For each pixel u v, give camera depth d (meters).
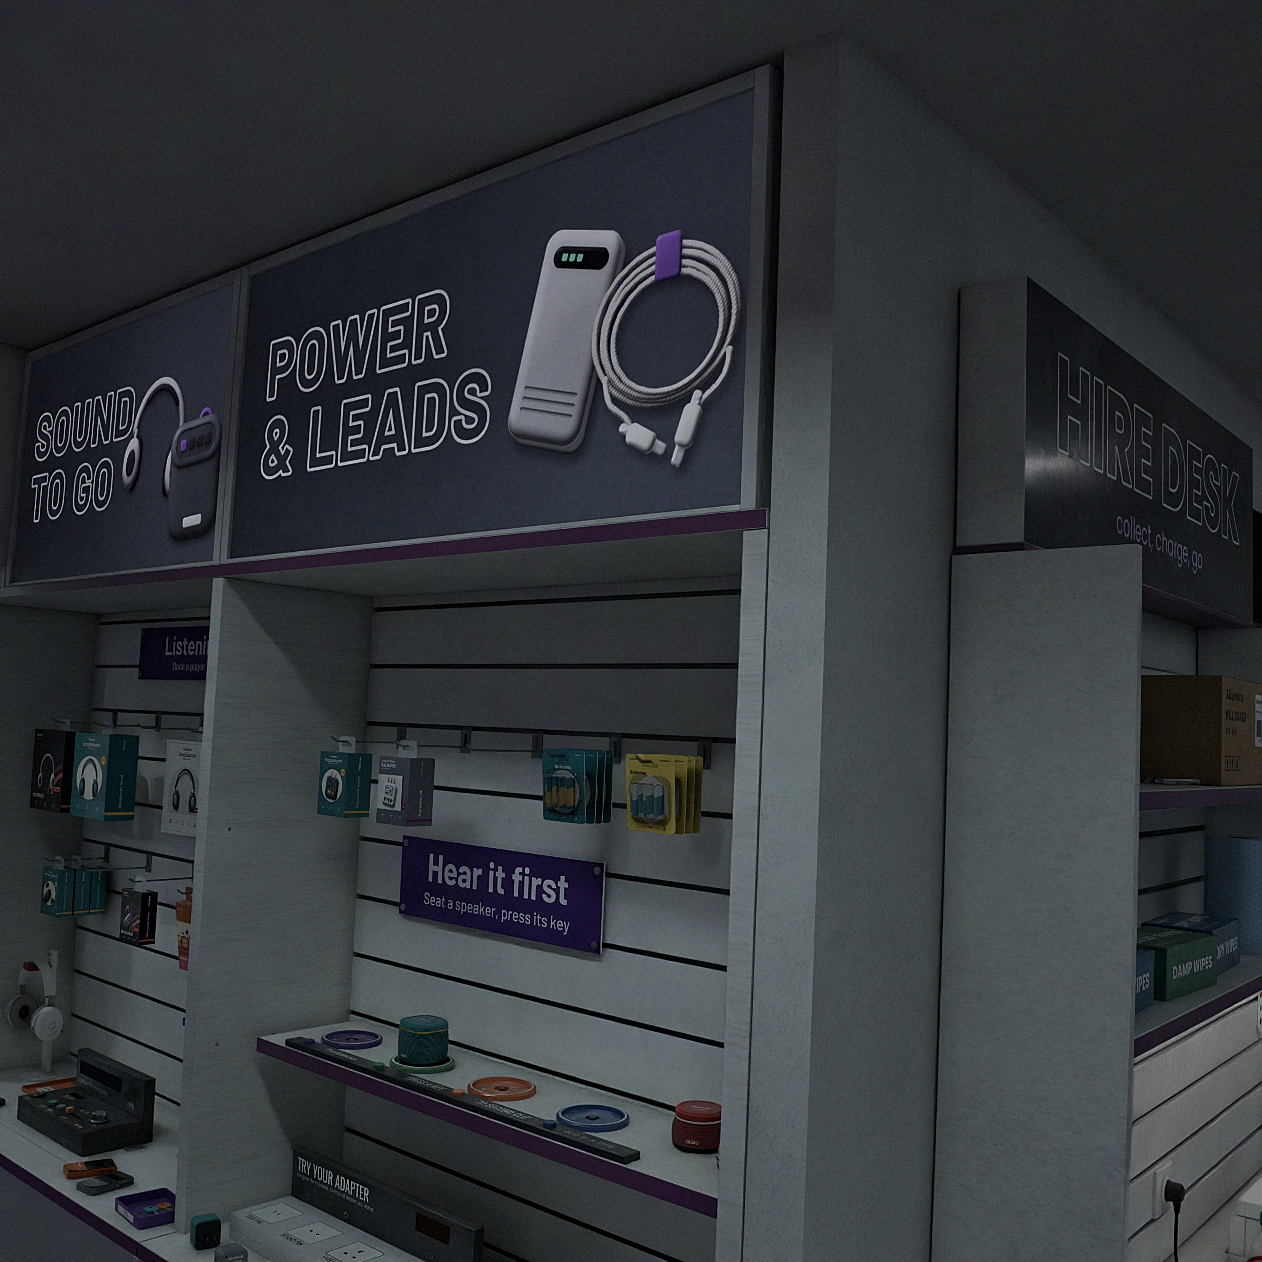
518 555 1.807
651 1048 1.949
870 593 1.493
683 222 1.613
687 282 1.600
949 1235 1.564
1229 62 1.492
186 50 1.576
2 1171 2.722
